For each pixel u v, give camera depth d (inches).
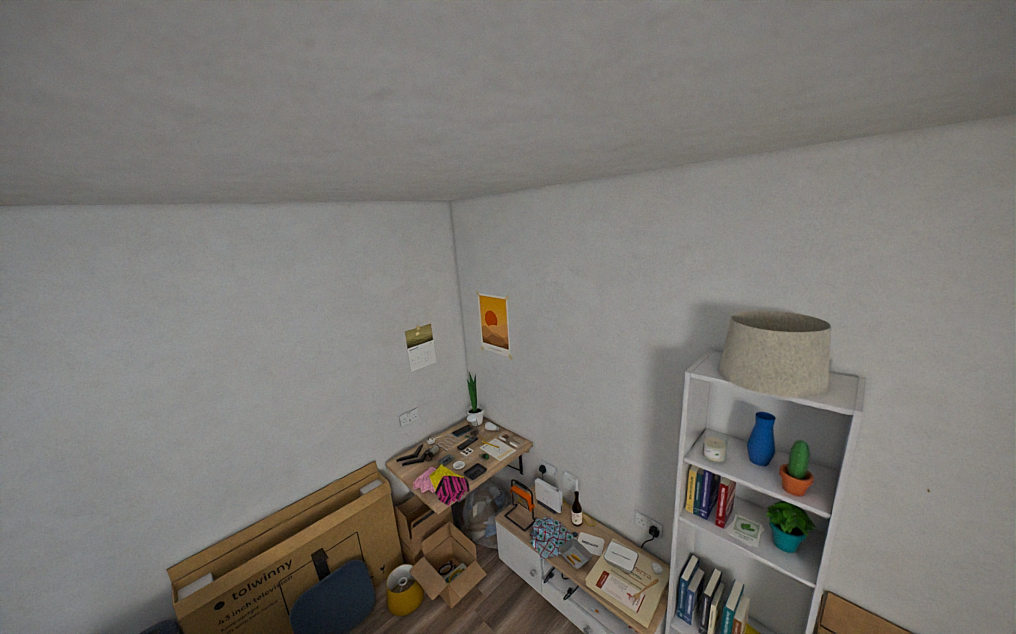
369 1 10.78
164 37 11.89
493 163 41.83
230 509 72.23
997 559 41.86
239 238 66.85
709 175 53.36
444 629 80.54
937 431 42.88
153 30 11.47
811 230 46.69
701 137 35.10
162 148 25.41
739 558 62.96
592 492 85.73
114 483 59.86
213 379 67.20
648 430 70.89
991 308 37.96
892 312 43.22
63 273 52.82
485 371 104.99
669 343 63.72
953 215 38.30
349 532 83.96
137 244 57.70
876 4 12.96
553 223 75.44
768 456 50.58
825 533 50.36
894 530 47.83
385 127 24.10
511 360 95.51
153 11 10.54
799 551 50.32
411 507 99.63
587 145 35.09
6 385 50.69
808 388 42.25
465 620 82.07
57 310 52.93
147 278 59.07
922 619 47.94
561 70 16.81
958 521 43.40
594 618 72.20
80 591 58.90
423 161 37.46
